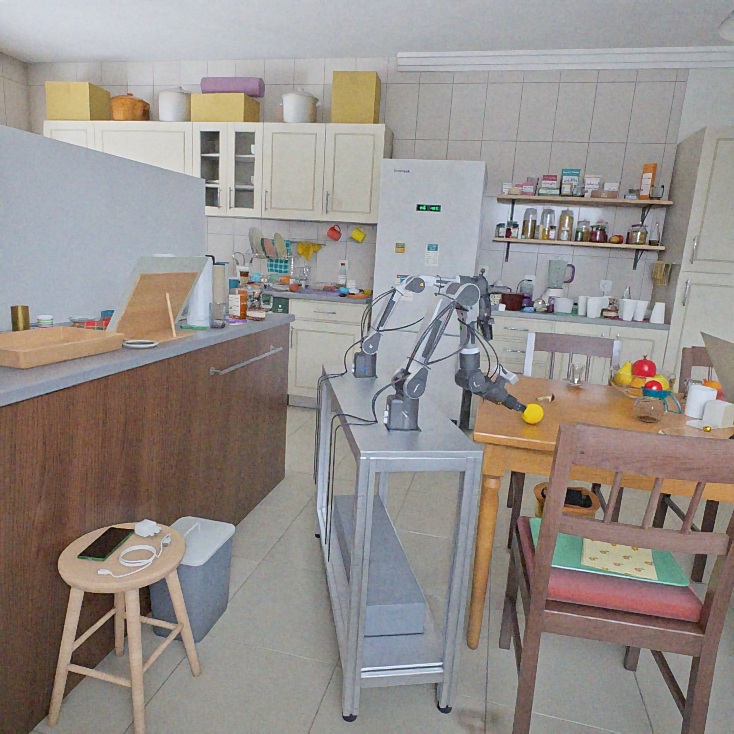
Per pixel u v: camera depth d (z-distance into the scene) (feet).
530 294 13.603
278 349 8.502
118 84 15.603
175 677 5.236
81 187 8.056
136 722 4.417
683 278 11.401
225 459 7.514
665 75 12.432
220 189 14.252
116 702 4.915
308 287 15.354
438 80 13.582
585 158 13.137
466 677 5.465
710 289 11.321
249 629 5.951
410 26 11.854
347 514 6.921
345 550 6.305
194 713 4.852
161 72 15.234
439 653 5.072
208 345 6.598
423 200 12.073
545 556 4.218
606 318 12.133
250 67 14.623
